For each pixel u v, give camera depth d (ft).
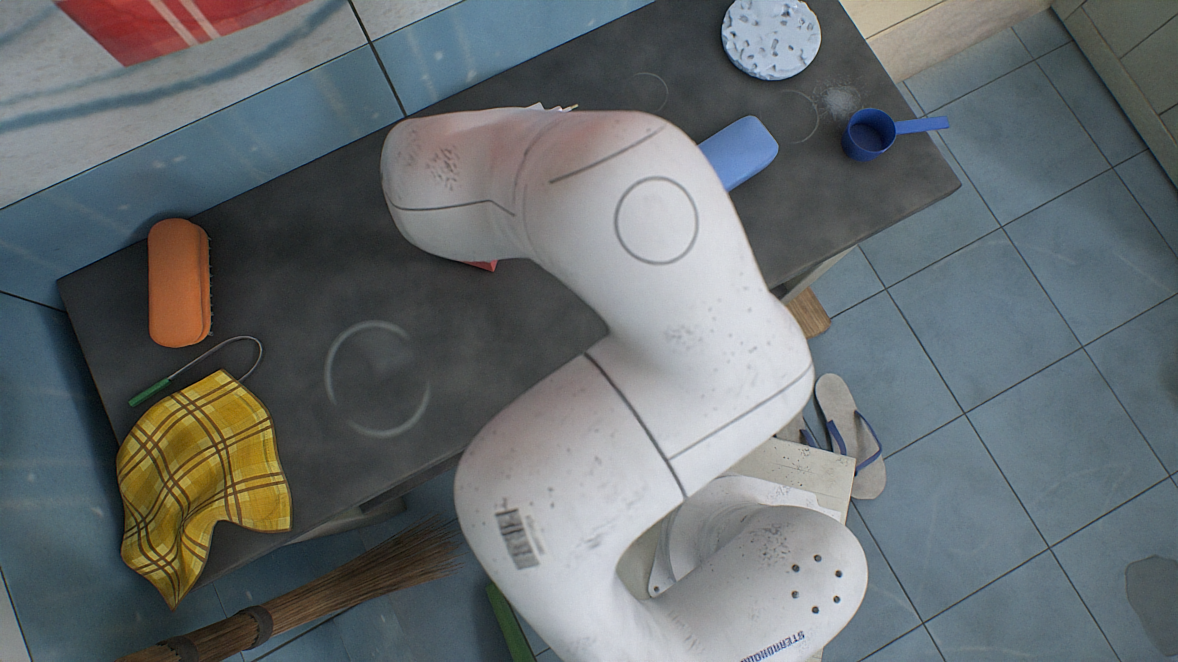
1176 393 5.026
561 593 0.999
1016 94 5.497
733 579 1.429
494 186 1.191
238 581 3.030
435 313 2.546
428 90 2.632
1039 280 5.189
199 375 2.492
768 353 0.992
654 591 2.255
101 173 2.196
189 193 2.495
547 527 0.953
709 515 2.052
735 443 1.012
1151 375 5.051
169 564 2.312
